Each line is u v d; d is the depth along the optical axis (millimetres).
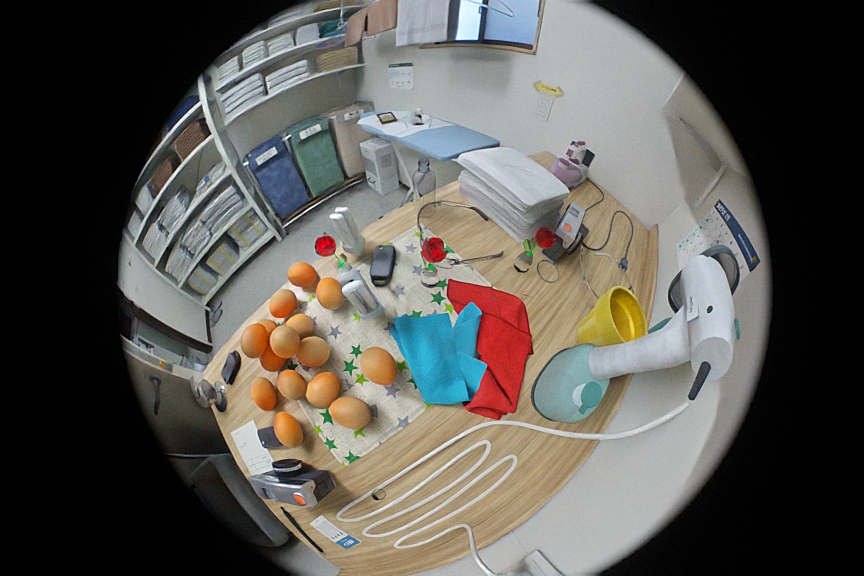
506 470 195
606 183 534
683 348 74
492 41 368
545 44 237
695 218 198
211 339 937
